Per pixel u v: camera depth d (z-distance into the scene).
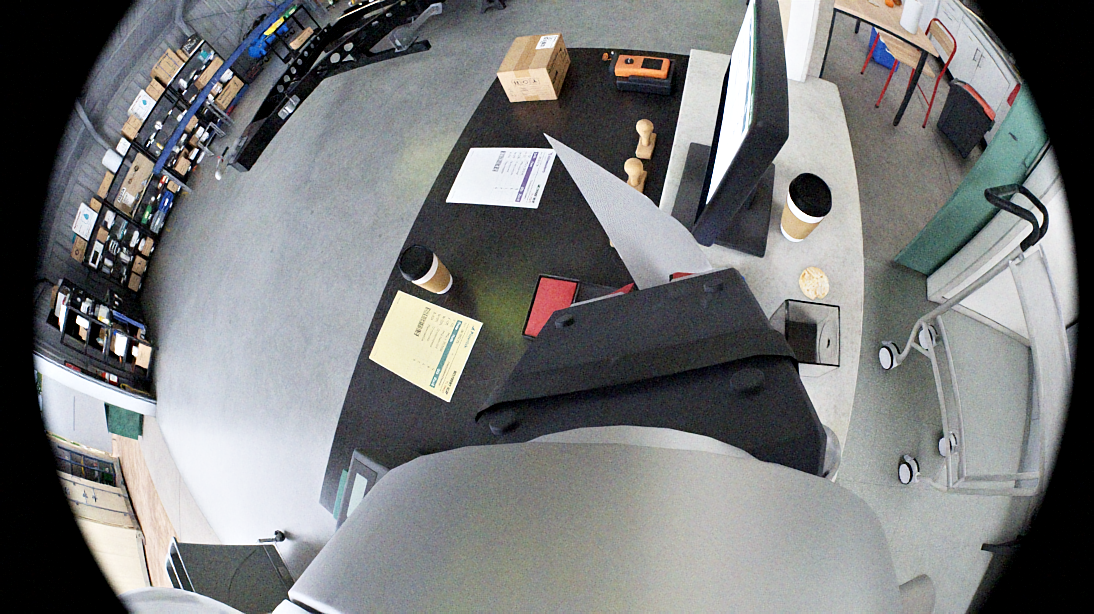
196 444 2.089
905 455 0.998
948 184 1.259
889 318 1.230
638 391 0.070
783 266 0.487
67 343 1.322
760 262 0.498
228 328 2.310
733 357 0.063
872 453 1.089
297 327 2.037
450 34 2.756
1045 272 0.298
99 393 1.609
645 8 2.263
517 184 0.744
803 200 0.401
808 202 0.400
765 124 0.218
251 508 1.733
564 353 0.098
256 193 2.831
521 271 0.680
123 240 3.534
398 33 1.954
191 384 2.326
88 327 1.618
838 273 0.460
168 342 2.757
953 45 0.696
